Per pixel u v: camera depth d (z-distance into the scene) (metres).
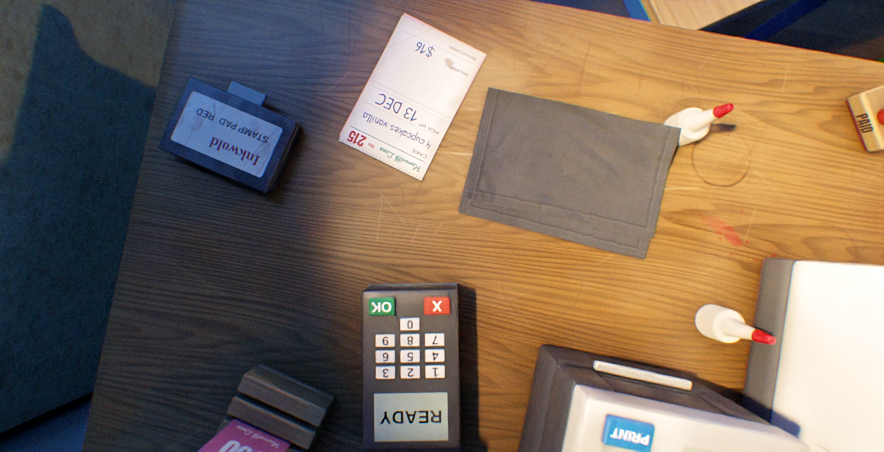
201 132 0.334
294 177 0.351
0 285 0.398
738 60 0.357
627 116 0.354
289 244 0.348
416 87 0.352
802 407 0.285
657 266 0.349
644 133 0.349
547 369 0.303
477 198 0.348
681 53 0.357
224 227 0.349
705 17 0.451
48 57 0.405
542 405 0.296
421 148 0.350
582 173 0.349
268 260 0.348
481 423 0.343
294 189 0.350
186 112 0.334
